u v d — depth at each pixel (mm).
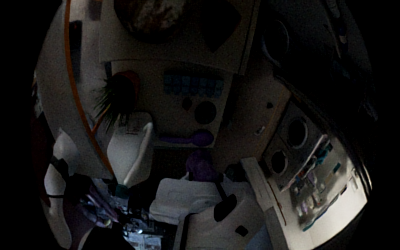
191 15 192
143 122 351
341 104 512
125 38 180
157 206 164
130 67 300
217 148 1841
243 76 1265
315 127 1088
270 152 2053
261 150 2184
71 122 189
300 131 1665
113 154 245
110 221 2465
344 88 441
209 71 370
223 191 191
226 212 102
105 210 2078
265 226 1215
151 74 333
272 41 895
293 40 803
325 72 690
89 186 1599
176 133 482
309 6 222
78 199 1214
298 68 1062
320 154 998
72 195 1094
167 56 233
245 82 1312
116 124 1238
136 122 337
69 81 139
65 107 155
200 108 433
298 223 1290
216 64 266
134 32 140
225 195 178
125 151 257
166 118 434
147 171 320
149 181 2028
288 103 1647
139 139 298
